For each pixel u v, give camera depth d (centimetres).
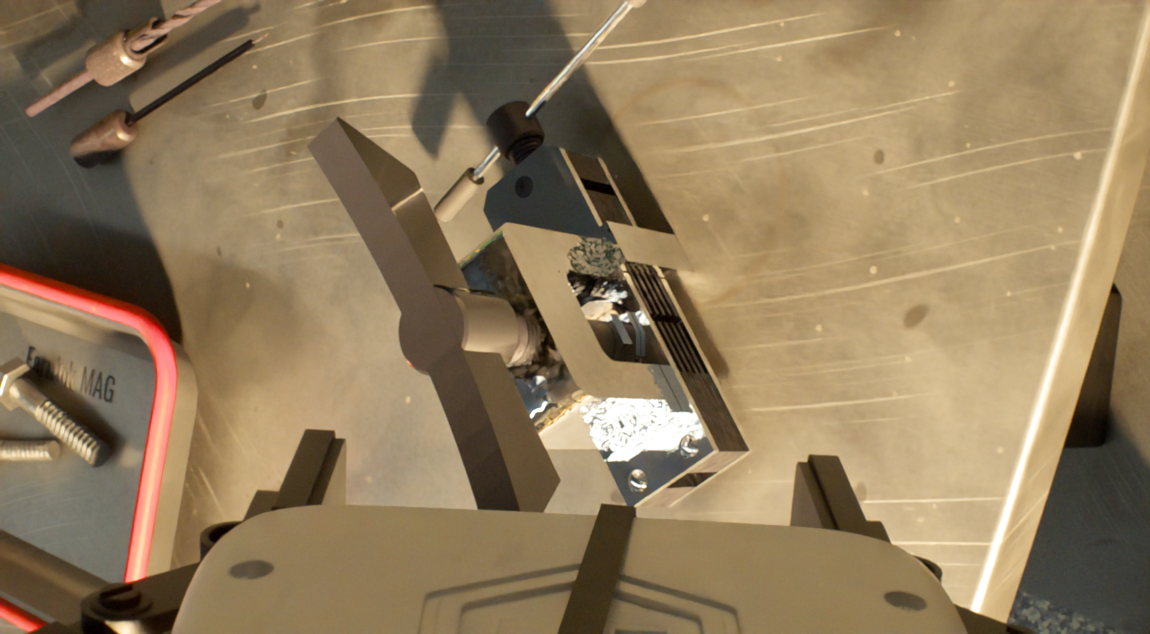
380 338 53.9
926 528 43.4
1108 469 107.7
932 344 43.6
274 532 22.0
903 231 44.3
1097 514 107.9
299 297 56.0
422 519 22.5
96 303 56.0
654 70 48.8
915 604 21.3
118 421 59.0
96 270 61.9
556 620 20.0
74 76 61.8
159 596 24.3
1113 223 42.4
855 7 45.4
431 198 53.1
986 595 42.6
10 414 62.5
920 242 44.0
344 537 21.9
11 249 64.9
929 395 43.6
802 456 45.5
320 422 55.2
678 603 20.4
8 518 62.3
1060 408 43.0
